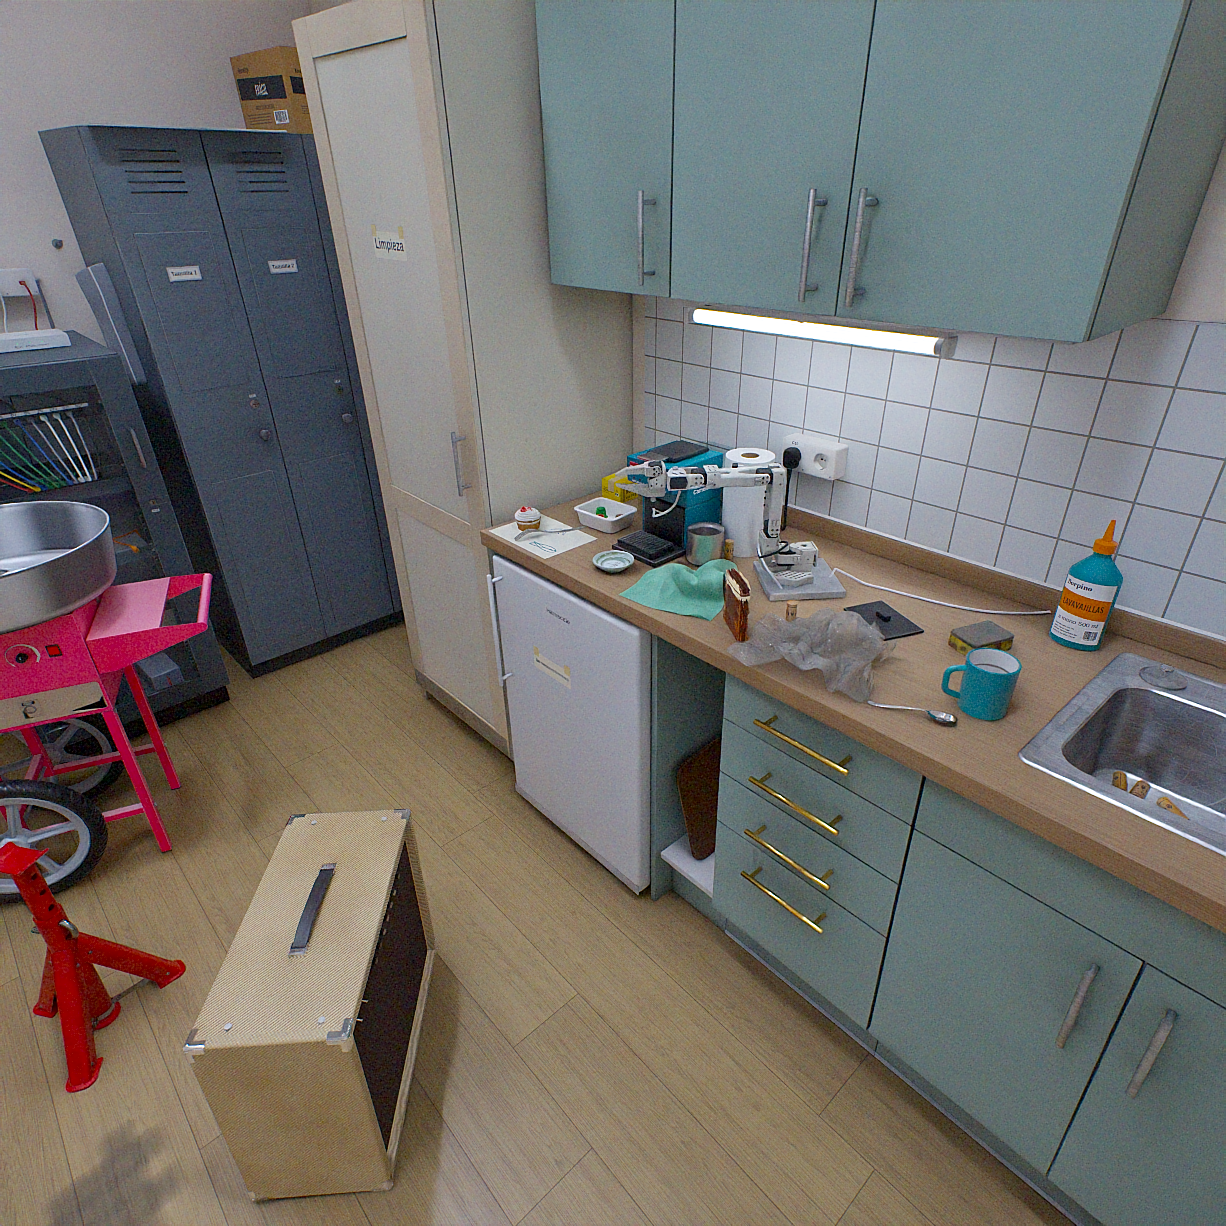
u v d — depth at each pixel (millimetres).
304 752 2640
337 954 1400
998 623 1531
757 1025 1766
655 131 1499
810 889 1568
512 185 1773
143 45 2545
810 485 1891
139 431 2377
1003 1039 1331
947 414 1583
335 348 2758
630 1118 1603
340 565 3065
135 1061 1740
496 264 1815
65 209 2553
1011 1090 1359
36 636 1872
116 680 2094
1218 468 1291
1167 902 1000
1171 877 987
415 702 2877
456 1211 1473
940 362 1558
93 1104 1666
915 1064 1519
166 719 2788
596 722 1889
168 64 2600
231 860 2231
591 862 2187
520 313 1904
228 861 2228
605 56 1527
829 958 1601
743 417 1972
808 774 1455
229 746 2680
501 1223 1455
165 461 2812
